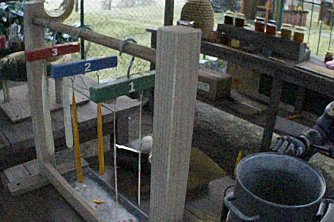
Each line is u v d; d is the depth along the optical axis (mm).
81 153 2411
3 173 1787
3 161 943
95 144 2542
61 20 2165
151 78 516
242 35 2380
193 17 2730
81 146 2504
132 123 2915
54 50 672
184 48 380
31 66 753
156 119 431
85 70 577
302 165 534
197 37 389
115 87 469
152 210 495
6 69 1024
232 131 2861
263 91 2788
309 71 1868
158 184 464
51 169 830
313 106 2446
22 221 748
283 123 2327
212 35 2439
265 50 2136
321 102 2382
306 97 2478
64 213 797
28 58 633
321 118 1218
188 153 458
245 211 471
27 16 703
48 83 1335
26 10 702
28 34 720
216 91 2653
